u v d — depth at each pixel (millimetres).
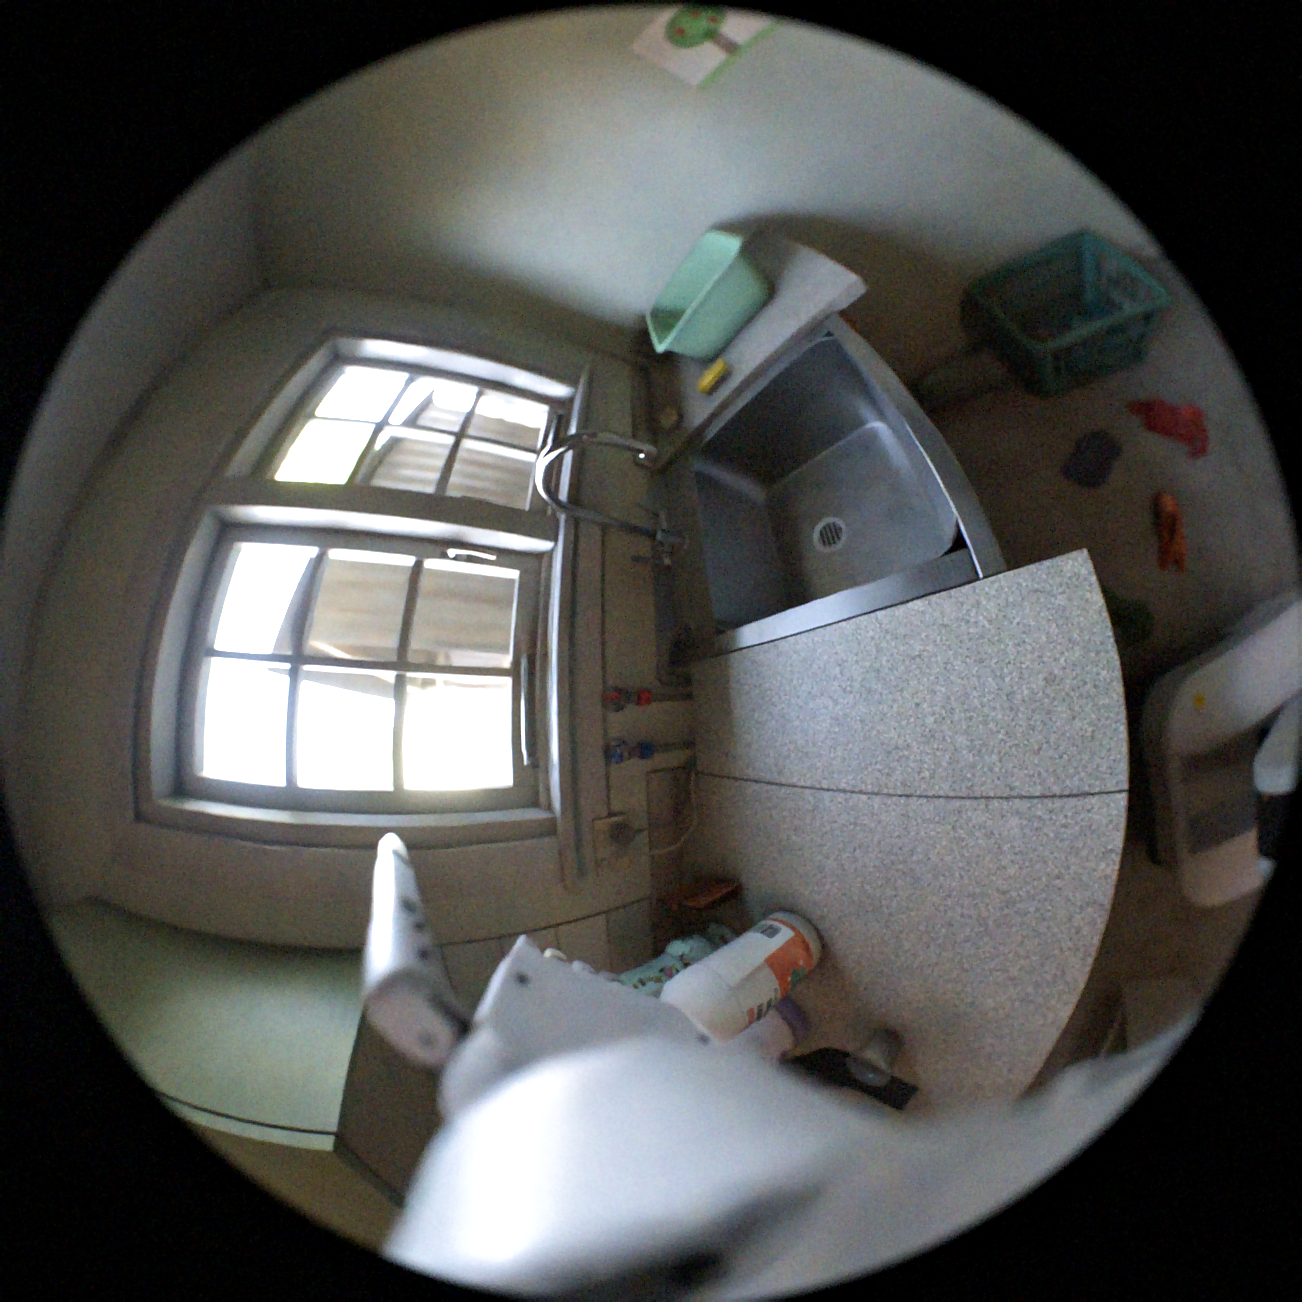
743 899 403
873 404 414
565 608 511
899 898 216
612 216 333
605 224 356
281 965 128
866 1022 178
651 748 532
